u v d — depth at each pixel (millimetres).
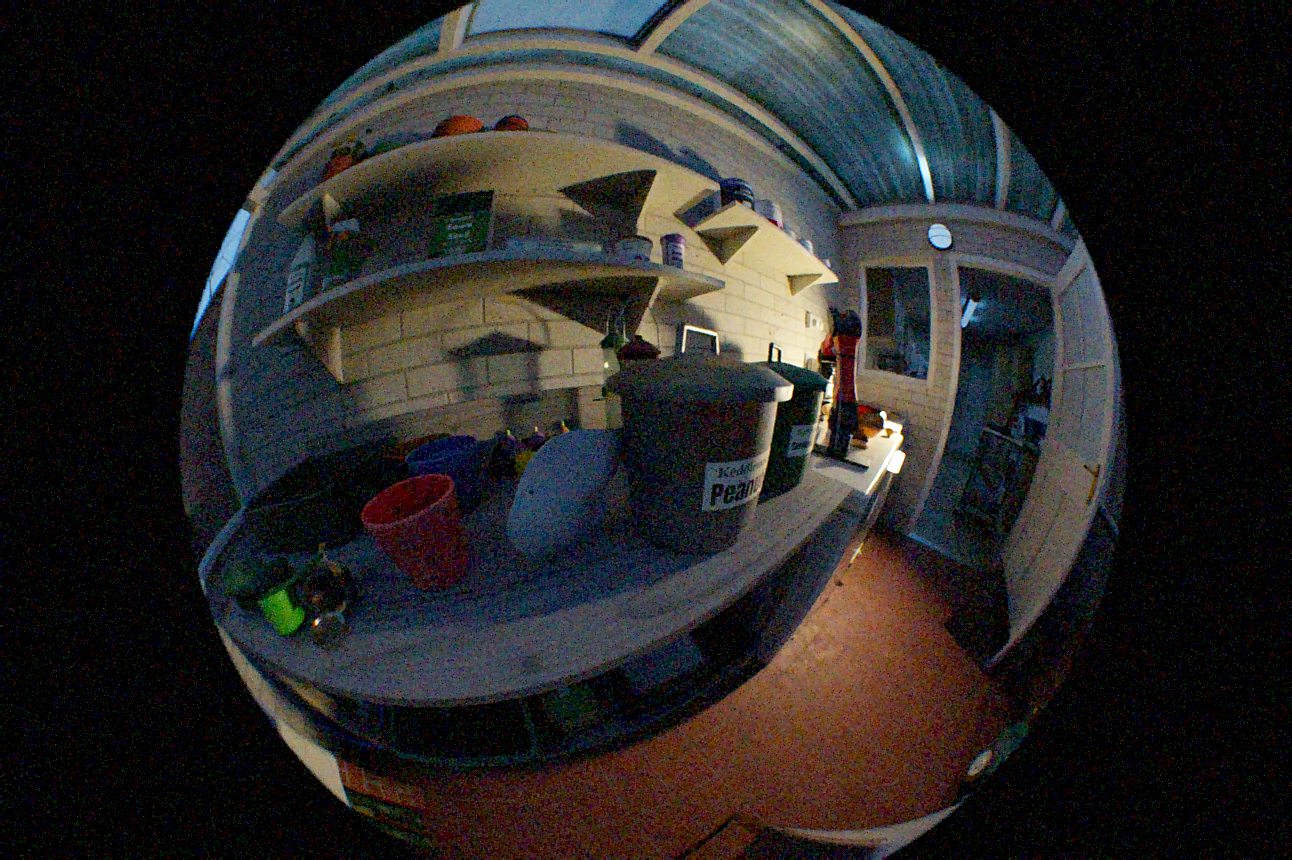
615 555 241
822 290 1106
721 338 814
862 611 751
